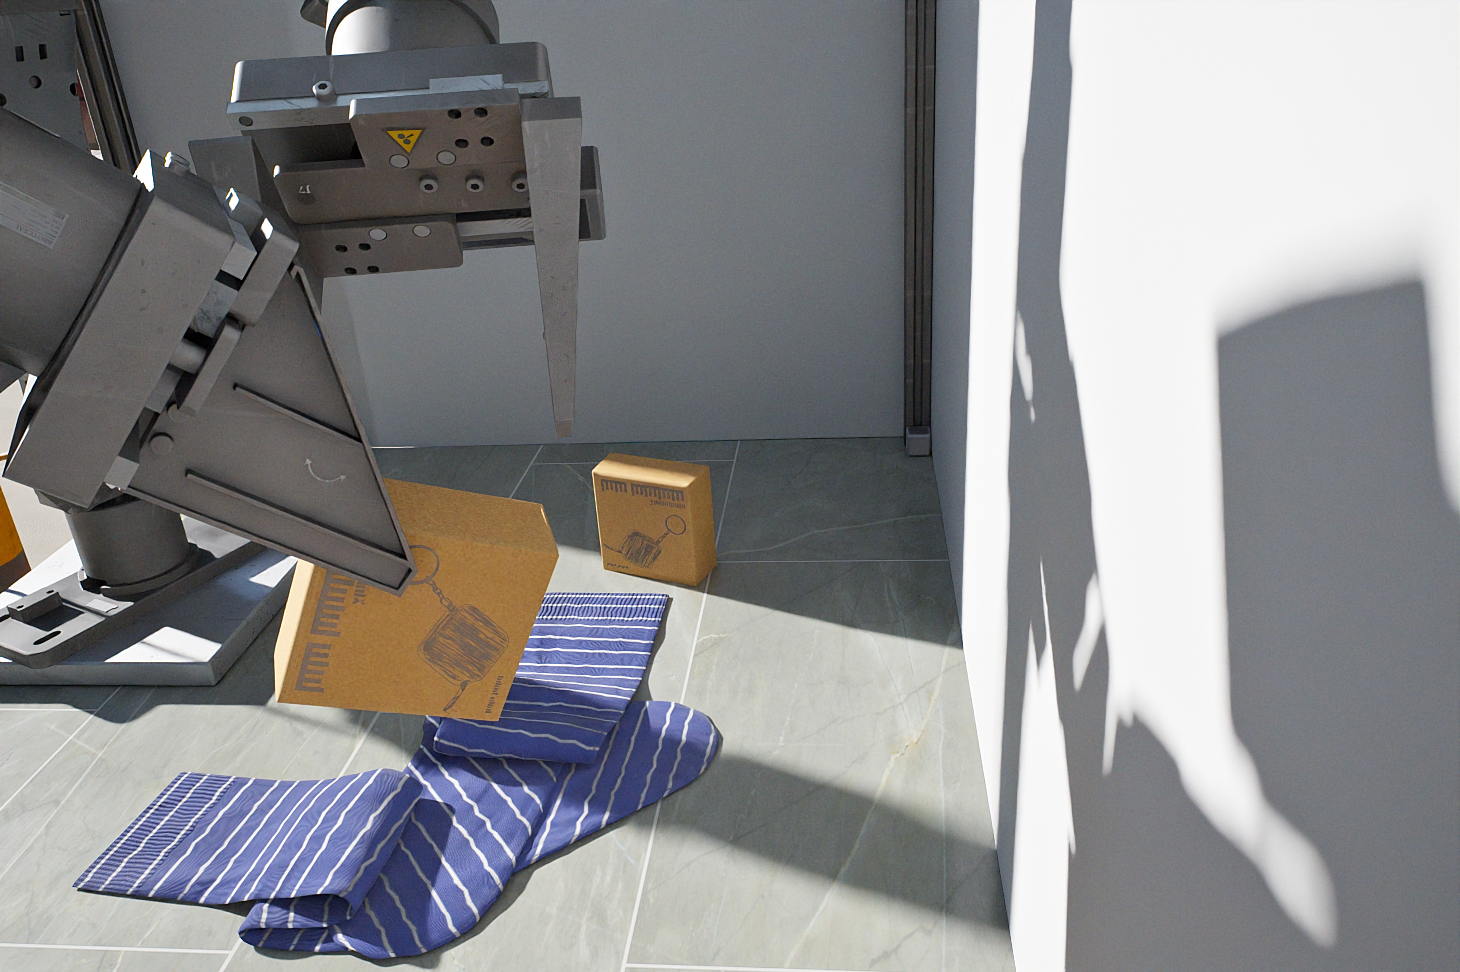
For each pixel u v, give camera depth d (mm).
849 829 511
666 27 796
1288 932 155
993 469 481
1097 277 270
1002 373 447
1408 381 119
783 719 586
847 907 469
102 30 828
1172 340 207
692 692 613
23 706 642
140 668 646
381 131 355
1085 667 291
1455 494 110
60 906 499
